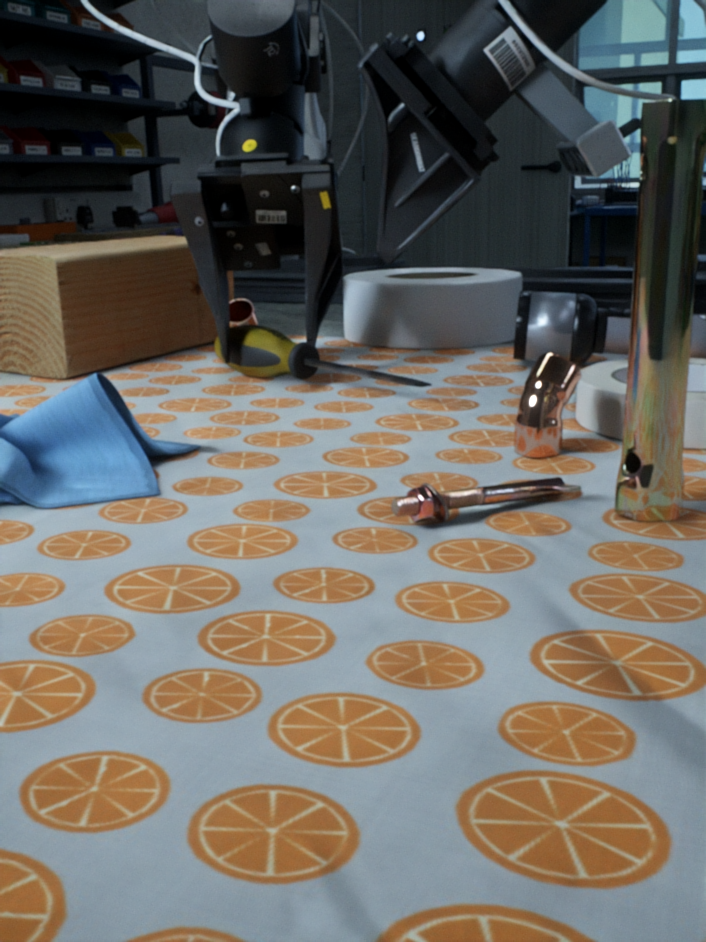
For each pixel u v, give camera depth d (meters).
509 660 0.271
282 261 1.142
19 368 0.709
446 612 0.302
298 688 0.259
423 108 0.559
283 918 0.178
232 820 0.206
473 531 0.371
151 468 0.457
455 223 3.332
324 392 0.626
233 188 0.643
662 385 0.360
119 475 0.452
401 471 0.450
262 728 0.240
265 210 0.635
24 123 2.547
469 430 0.521
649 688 0.254
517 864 0.190
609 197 7.355
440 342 0.771
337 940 0.172
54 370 0.691
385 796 0.212
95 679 0.267
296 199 0.625
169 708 0.251
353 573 0.334
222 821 0.205
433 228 3.385
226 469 0.461
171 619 0.302
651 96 0.568
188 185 0.602
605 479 0.430
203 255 0.631
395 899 0.182
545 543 0.357
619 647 0.276
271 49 0.607
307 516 0.393
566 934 0.172
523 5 0.559
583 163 0.573
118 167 2.923
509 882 0.185
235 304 0.734
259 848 0.197
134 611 0.309
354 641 0.285
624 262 7.743
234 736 0.237
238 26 0.598
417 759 0.226
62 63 2.657
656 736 0.232
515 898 0.181
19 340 0.701
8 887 0.188
